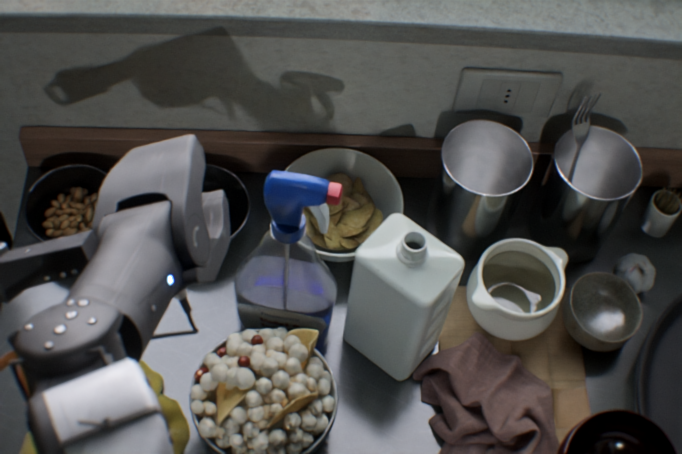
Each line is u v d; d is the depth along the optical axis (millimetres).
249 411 895
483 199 1026
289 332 966
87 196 1114
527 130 1152
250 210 1154
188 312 735
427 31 1002
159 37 1007
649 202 1158
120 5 979
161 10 979
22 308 1059
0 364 595
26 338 569
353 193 1143
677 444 1012
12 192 1243
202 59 1038
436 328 1002
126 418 504
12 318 1051
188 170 716
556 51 1029
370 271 919
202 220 721
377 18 995
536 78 1059
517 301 1100
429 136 1160
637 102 1108
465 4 1017
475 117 1130
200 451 987
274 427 916
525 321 1029
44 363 553
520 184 1097
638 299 1073
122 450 501
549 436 993
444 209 1079
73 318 576
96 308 586
